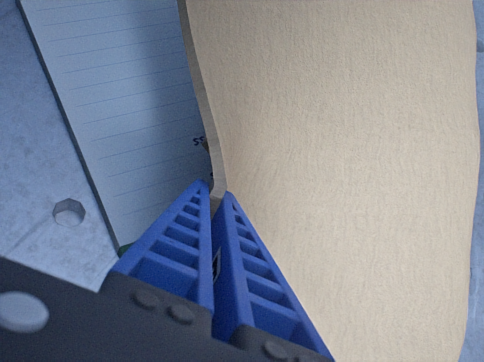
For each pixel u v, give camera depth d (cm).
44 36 25.4
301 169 22.2
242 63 19.6
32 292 6.6
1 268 6.8
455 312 23.1
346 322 22.2
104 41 26.3
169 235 12.9
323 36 23.1
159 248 11.8
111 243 23.0
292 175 21.9
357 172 23.2
